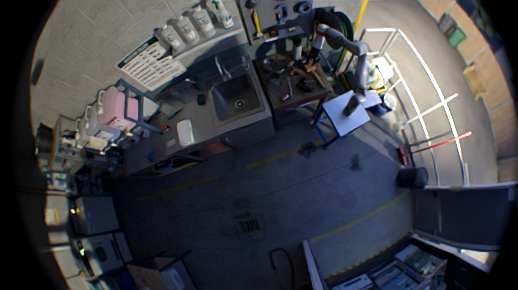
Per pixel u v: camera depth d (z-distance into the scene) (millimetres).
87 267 857
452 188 903
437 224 1081
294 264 1832
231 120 1358
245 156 2193
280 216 1994
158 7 603
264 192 2077
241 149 2216
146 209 2221
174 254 2023
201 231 2062
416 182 1396
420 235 1418
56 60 308
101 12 363
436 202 1167
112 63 767
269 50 1401
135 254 2077
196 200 2156
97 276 1146
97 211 1716
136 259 2053
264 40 1225
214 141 1497
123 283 1607
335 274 1711
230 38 1121
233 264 1918
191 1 677
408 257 1315
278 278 1807
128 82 1043
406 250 1498
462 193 722
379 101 1644
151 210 2207
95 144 1052
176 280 1528
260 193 2080
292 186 2051
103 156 1352
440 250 874
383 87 1840
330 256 1792
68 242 912
